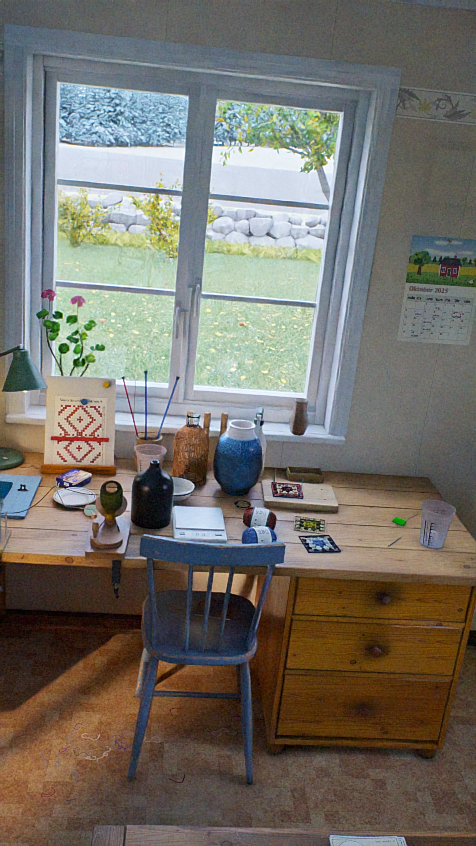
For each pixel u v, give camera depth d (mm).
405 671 2468
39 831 2201
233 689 2865
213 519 2418
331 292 2879
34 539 2241
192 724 2670
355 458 2968
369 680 2471
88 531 2271
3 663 2879
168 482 2350
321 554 2320
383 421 2924
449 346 2841
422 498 2791
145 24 2426
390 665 2457
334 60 2494
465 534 2544
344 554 2334
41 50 2432
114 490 2267
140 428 2831
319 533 2444
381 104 2538
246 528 2435
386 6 2451
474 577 2280
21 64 2433
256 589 3078
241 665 2377
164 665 2958
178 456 2672
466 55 2514
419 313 2790
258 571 2227
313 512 2592
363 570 2253
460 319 2807
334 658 2435
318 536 2430
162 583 3099
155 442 2719
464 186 2652
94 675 2864
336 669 2449
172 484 2367
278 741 2530
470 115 2576
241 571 2224
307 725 2516
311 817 2341
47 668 2876
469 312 2800
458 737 2736
